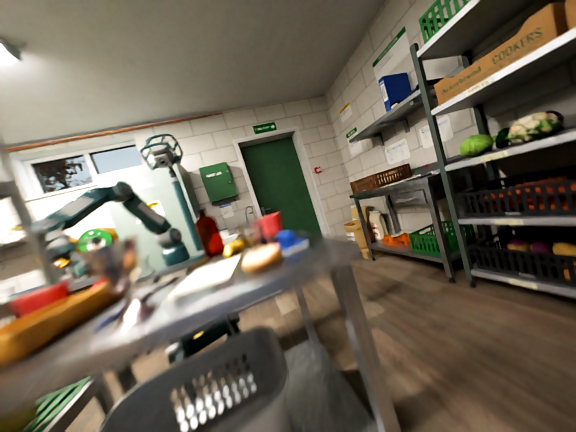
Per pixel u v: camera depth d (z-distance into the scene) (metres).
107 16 1.232
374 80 2.131
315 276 0.367
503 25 1.177
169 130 2.462
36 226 0.640
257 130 2.755
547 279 1.033
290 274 0.354
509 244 1.345
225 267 0.524
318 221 3.177
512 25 1.153
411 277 1.740
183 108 2.326
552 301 1.071
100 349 0.278
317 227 3.193
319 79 2.624
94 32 1.294
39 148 2.124
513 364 0.838
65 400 0.669
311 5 1.582
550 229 1.226
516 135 0.977
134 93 1.884
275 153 3.008
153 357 1.793
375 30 1.939
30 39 1.223
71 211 0.741
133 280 0.357
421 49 1.194
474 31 1.143
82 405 0.667
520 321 1.017
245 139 2.710
